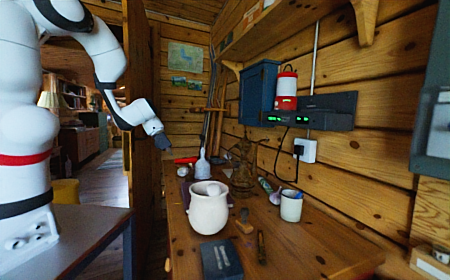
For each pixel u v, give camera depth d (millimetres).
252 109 911
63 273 411
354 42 514
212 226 440
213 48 1698
